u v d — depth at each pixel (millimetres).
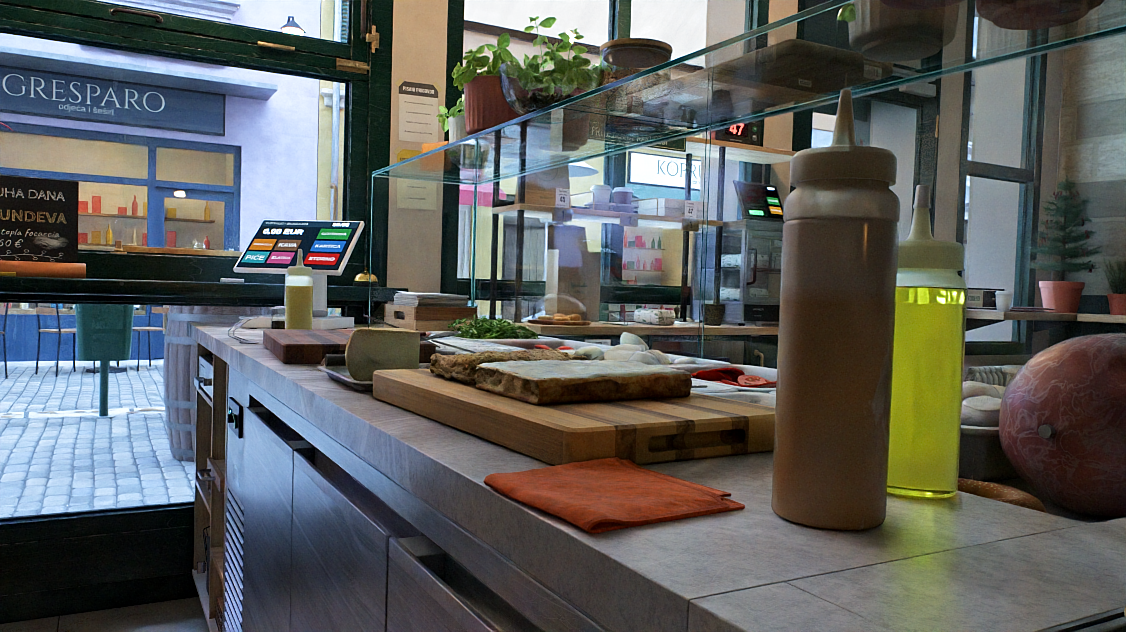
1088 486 720
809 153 523
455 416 835
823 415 515
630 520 510
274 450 1443
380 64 2937
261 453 1558
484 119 1874
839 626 367
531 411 740
